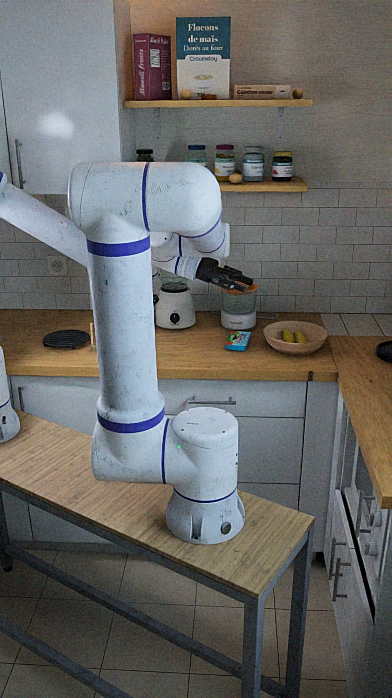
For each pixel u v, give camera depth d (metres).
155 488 1.675
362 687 1.701
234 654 2.099
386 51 2.246
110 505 1.607
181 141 2.421
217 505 1.448
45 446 1.880
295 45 2.260
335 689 1.966
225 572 1.377
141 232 1.208
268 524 1.530
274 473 2.289
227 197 2.485
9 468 1.770
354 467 2.072
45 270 2.657
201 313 2.653
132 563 2.517
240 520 1.498
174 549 1.449
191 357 2.213
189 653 2.104
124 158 2.196
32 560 2.342
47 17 1.974
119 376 1.330
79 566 2.503
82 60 2.018
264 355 2.224
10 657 2.092
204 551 1.442
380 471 1.537
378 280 2.577
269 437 2.230
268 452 2.255
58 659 1.924
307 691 1.961
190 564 1.405
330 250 2.541
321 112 2.344
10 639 2.162
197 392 2.178
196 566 1.397
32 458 1.818
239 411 2.197
